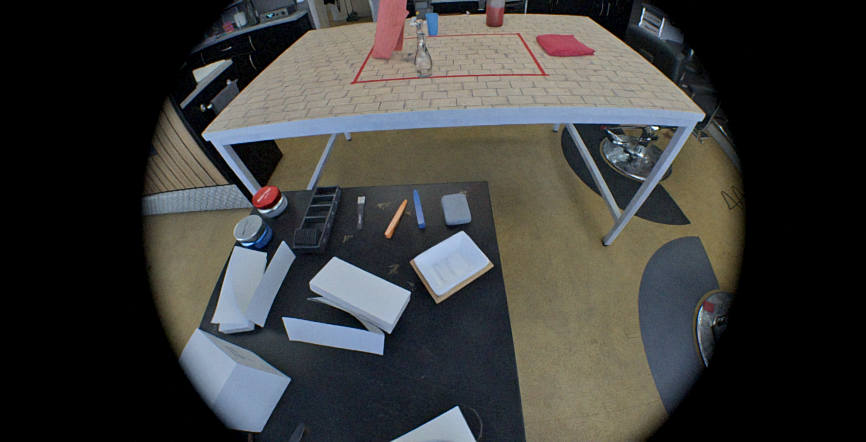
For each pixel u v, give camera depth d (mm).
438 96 869
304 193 672
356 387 394
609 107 792
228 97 1483
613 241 1499
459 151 2087
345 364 416
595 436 925
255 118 873
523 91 866
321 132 884
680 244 1438
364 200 642
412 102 853
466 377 397
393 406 376
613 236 1397
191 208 1819
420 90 903
